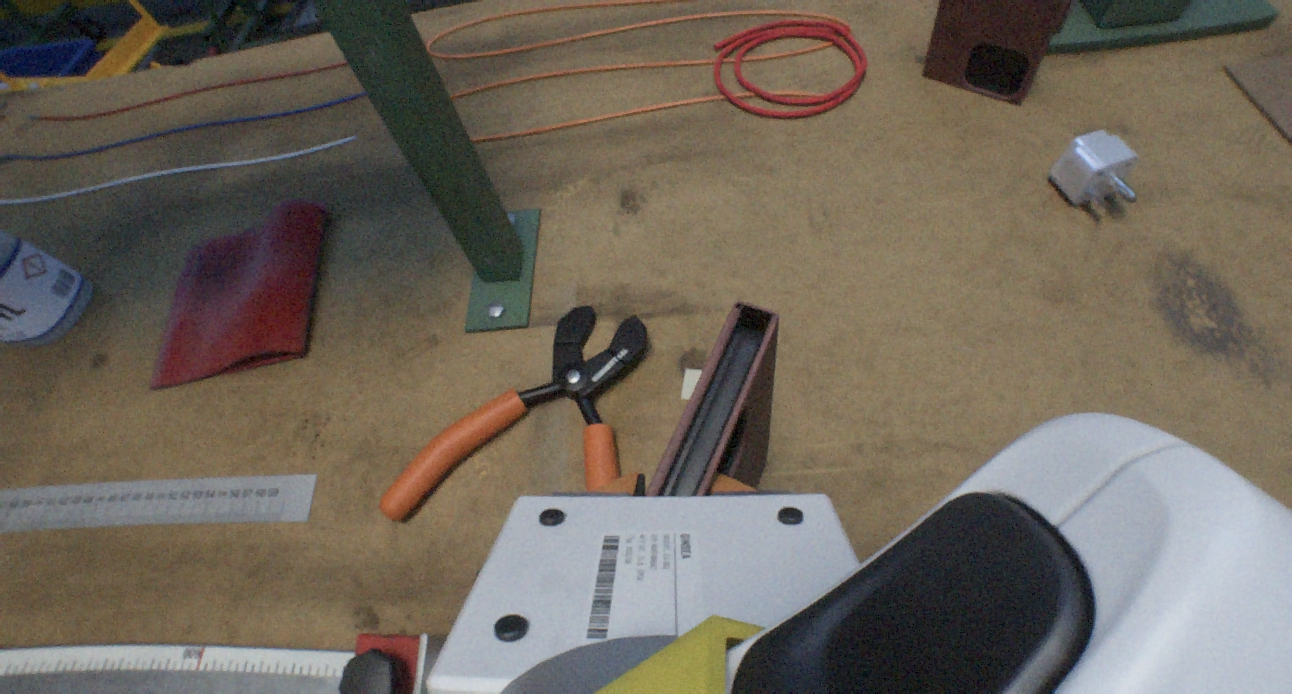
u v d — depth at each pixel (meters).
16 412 0.442
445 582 0.331
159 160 0.583
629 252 0.426
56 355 0.467
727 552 0.131
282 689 0.301
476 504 0.351
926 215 0.405
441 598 0.326
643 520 0.146
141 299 0.484
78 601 0.356
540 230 0.448
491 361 0.398
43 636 0.348
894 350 0.360
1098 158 0.361
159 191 0.556
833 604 0.053
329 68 0.610
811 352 0.368
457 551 0.339
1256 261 0.351
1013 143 0.425
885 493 0.320
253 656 0.312
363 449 0.380
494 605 0.116
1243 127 0.402
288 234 0.454
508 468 0.360
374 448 0.379
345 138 0.544
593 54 0.547
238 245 0.485
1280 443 0.299
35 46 2.241
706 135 0.472
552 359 0.392
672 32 0.547
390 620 0.324
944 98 0.457
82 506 0.389
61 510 0.390
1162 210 0.379
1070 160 0.374
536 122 0.510
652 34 0.550
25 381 0.457
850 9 0.530
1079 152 0.368
